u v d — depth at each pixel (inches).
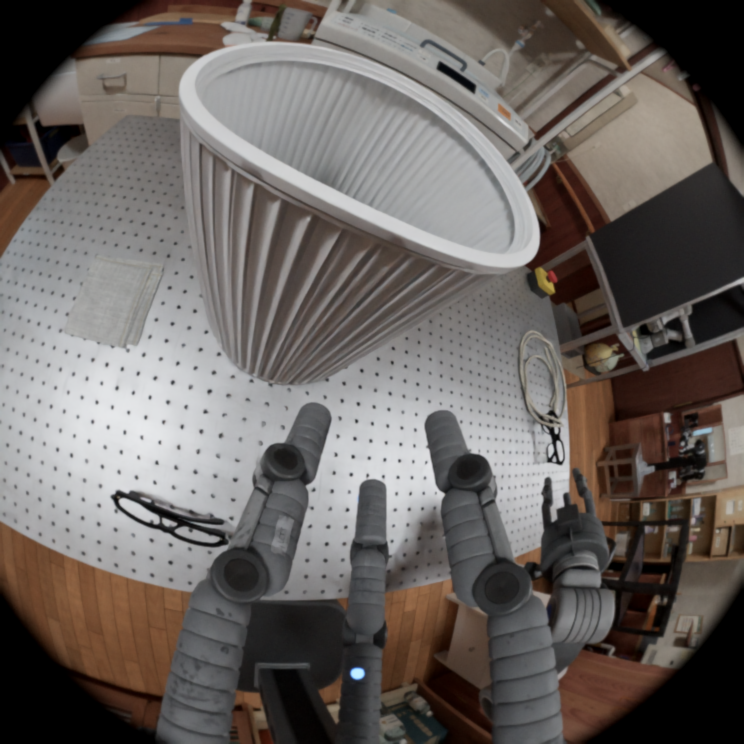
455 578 2.32
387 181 11.43
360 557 4.14
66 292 8.83
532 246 5.58
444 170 9.53
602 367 99.43
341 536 12.90
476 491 3.15
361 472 14.43
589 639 5.15
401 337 18.05
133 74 11.26
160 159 12.94
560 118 28.19
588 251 49.98
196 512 10.14
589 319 98.02
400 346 17.82
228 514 10.82
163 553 8.68
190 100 2.45
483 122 18.12
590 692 15.99
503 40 18.60
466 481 3.21
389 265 4.13
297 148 9.55
